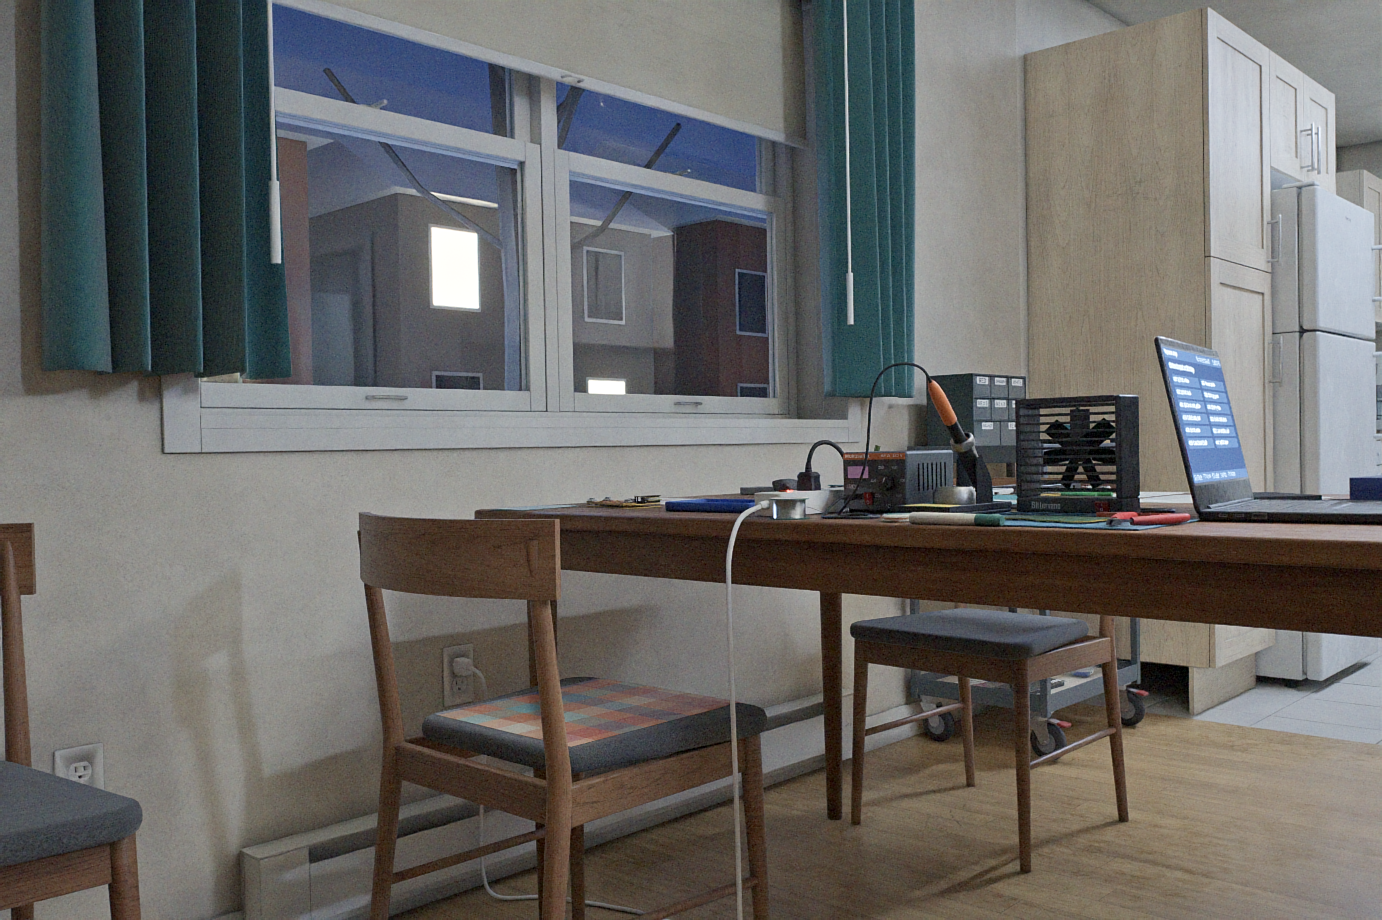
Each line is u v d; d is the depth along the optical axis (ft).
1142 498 6.686
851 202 10.154
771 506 5.619
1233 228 12.349
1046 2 13.510
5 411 5.707
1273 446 13.219
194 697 6.371
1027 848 7.730
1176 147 12.010
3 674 5.379
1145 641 12.361
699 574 5.984
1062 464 5.284
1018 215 13.020
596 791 5.138
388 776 5.844
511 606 7.927
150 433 6.206
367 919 7.100
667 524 5.835
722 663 9.462
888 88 10.453
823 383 10.764
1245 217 12.612
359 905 6.842
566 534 6.671
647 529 5.931
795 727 9.783
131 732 6.132
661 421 8.927
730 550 5.436
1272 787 9.503
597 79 8.914
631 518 6.008
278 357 6.425
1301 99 13.927
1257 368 12.875
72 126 5.523
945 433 11.069
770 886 7.579
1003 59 12.786
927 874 7.735
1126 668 11.479
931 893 7.406
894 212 10.460
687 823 8.886
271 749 6.689
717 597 9.421
